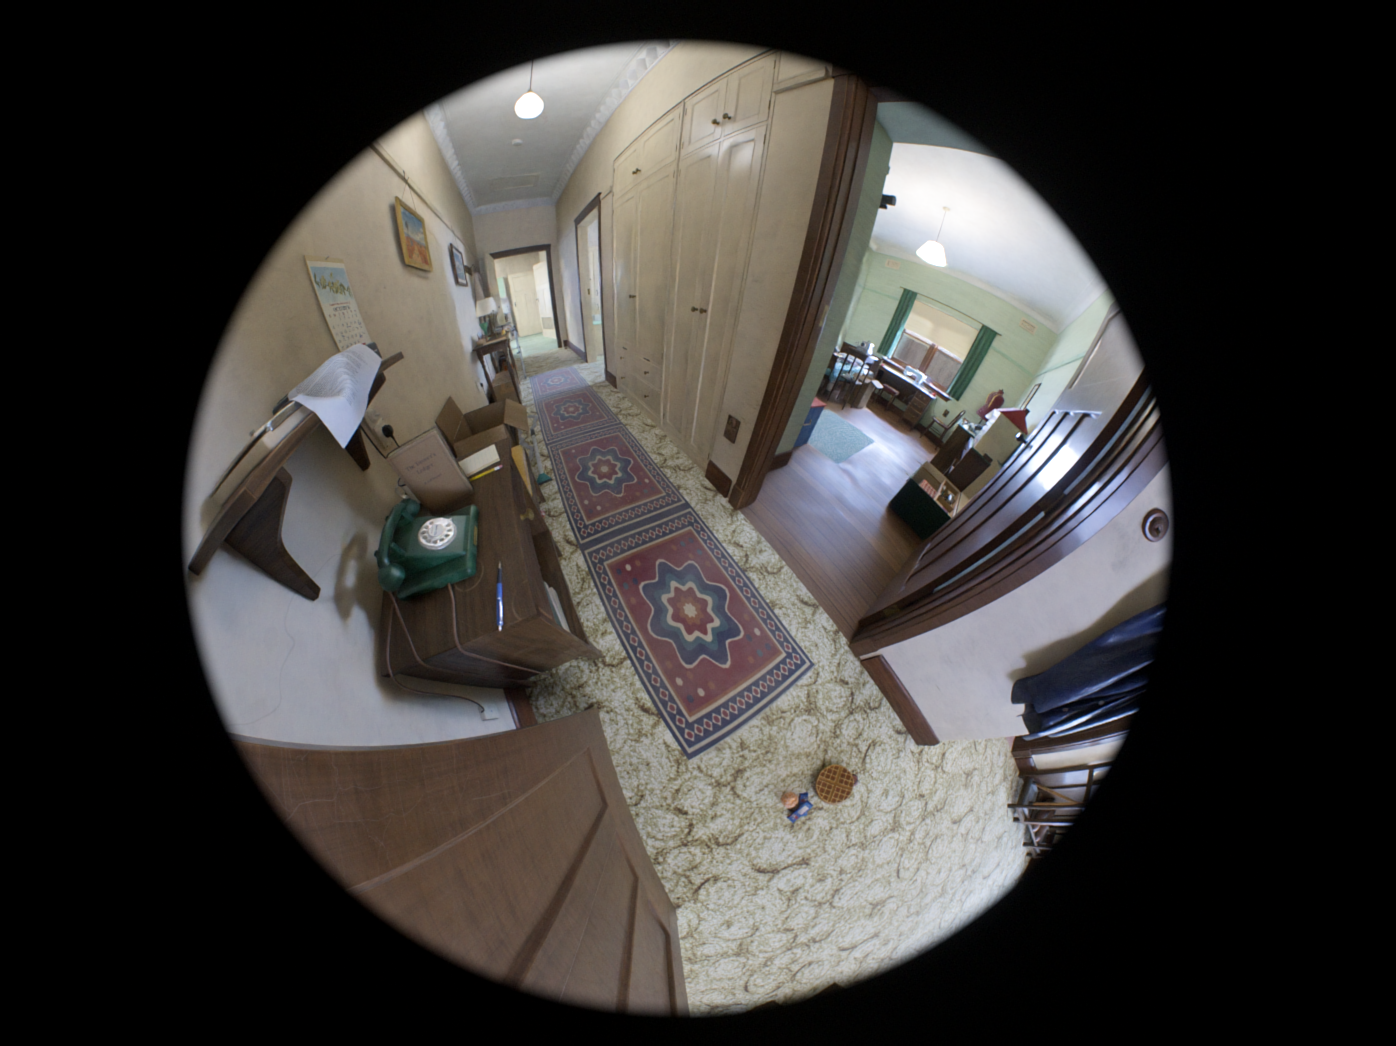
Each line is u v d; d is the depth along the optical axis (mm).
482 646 371
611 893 167
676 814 550
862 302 2869
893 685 760
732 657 957
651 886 278
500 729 512
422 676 323
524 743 279
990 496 639
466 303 1412
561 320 3591
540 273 3527
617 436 1880
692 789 619
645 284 1242
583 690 829
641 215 856
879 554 1356
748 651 975
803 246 433
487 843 95
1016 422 791
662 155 425
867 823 430
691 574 1192
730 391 1120
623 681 872
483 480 541
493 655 421
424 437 342
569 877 137
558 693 806
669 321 1245
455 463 441
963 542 657
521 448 1057
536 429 1930
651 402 1931
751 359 913
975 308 1262
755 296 715
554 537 1263
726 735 758
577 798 338
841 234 351
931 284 1627
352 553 266
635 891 217
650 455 1751
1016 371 1192
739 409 1125
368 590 288
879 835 369
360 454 306
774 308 685
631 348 1829
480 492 515
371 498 359
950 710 496
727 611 1087
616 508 1412
